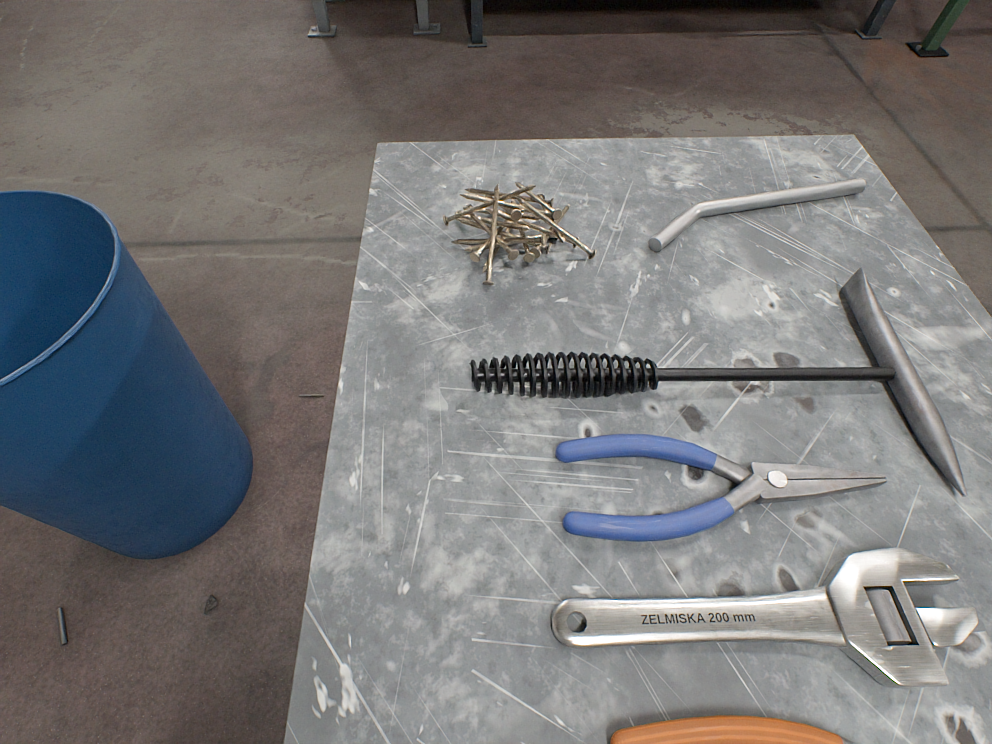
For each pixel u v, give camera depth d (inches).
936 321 14.43
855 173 18.23
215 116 66.34
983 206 54.72
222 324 46.76
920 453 12.20
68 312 31.78
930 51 73.00
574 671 9.77
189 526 33.50
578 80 70.28
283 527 36.31
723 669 9.75
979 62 71.70
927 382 13.31
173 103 68.26
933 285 15.20
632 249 16.17
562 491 11.78
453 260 15.97
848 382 13.33
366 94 68.86
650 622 9.93
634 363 12.56
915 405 12.36
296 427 40.77
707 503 11.17
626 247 16.22
